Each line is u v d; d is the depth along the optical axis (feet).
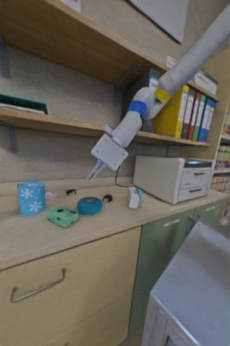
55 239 1.149
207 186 2.550
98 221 1.481
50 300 1.239
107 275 1.569
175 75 1.111
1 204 1.734
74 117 2.337
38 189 1.518
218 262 1.032
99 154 1.330
